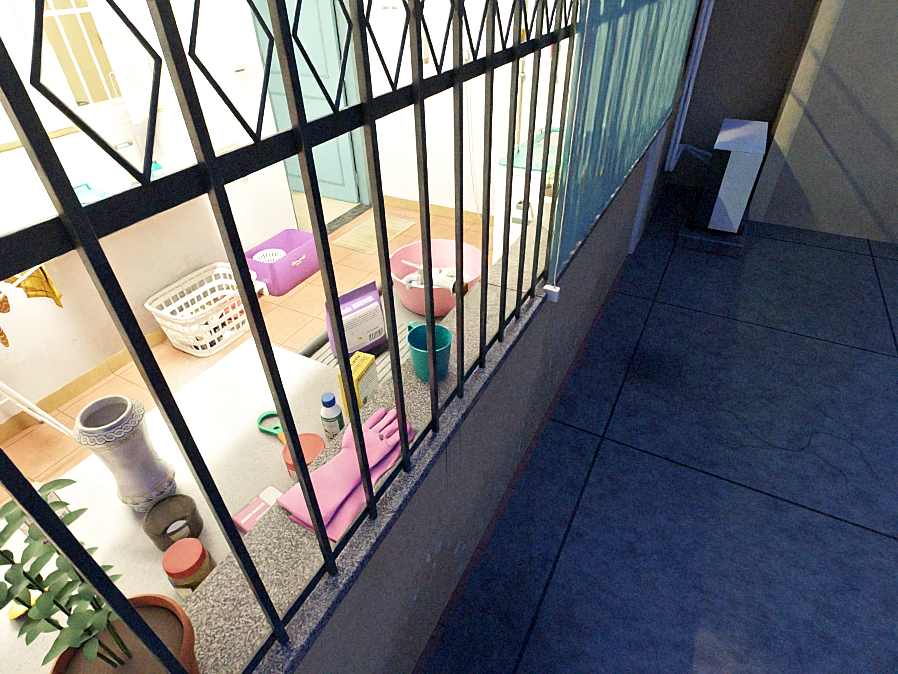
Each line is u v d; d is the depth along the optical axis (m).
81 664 0.593
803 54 3.365
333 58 3.811
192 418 1.265
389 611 1.235
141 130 2.520
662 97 2.540
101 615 0.523
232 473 1.127
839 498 2.008
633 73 1.746
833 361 2.666
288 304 3.221
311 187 0.522
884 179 3.517
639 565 1.809
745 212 3.937
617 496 2.039
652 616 1.670
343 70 0.522
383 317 1.761
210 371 1.408
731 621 1.652
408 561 1.259
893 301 3.096
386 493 0.923
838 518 1.939
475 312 1.381
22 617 0.888
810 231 3.872
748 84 4.047
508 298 1.433
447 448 1.291
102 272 0.358
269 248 3.443
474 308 1.396
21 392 2.358
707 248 3.623
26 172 2.148
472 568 1.814
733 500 2.012
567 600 1.717
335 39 3.726
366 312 1.691
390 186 4.346
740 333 2.876
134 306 2.735
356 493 0.920
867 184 3.577
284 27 0.439
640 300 3.167
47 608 0.454
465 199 4.062
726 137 3.469
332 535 0.853
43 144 0.307
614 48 1.409
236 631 0.740
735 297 3.170
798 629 1.628
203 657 0.713
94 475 1.131
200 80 2.723
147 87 2.458
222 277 3.103
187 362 2.779
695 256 3.601
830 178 3.659
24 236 0.321
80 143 2.298
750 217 4.044
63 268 2.375
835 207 3.740
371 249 3.787
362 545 0.843
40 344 2.375
